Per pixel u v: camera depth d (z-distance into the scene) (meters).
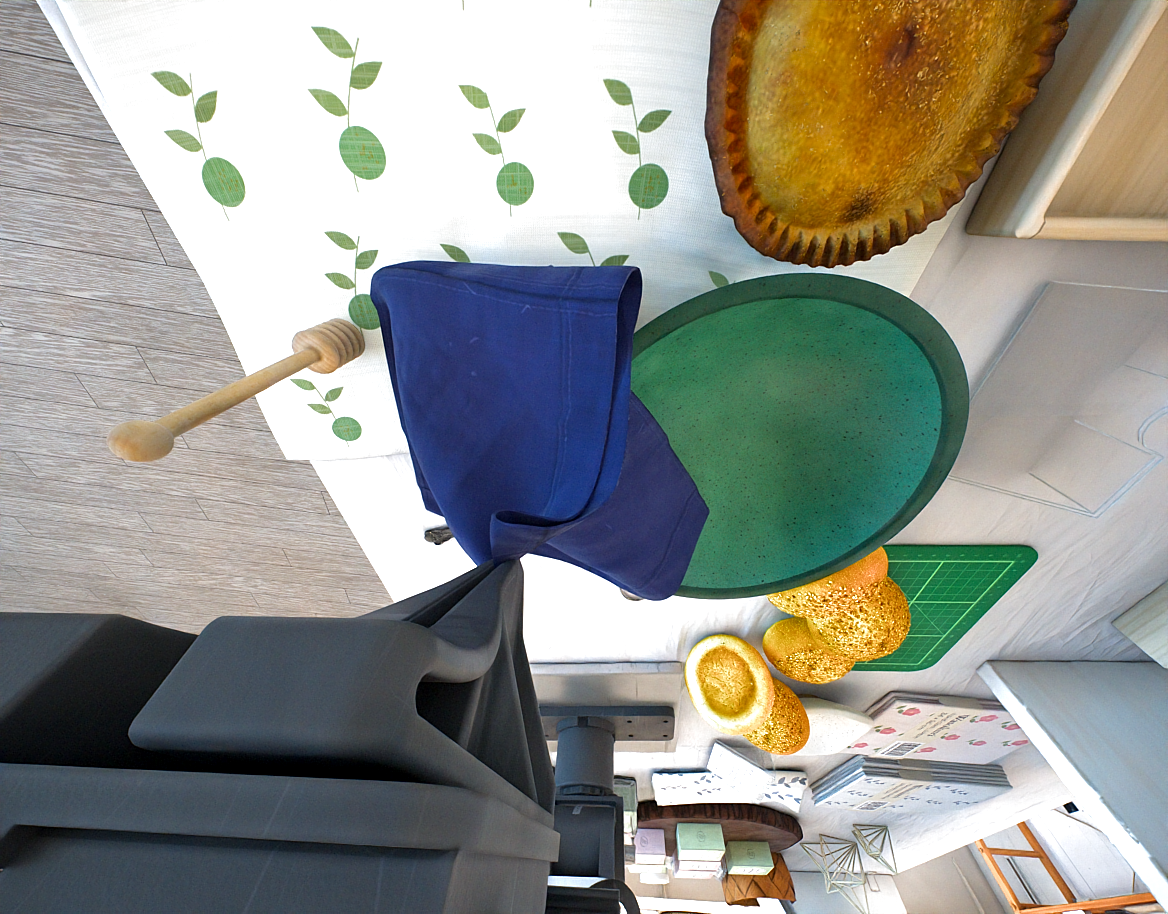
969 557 0.273
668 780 0.554
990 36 0.104
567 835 0.319
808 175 0.122
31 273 0.840
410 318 0.147
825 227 0.139
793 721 0.345
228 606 1.600
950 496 0.245
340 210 0.161
